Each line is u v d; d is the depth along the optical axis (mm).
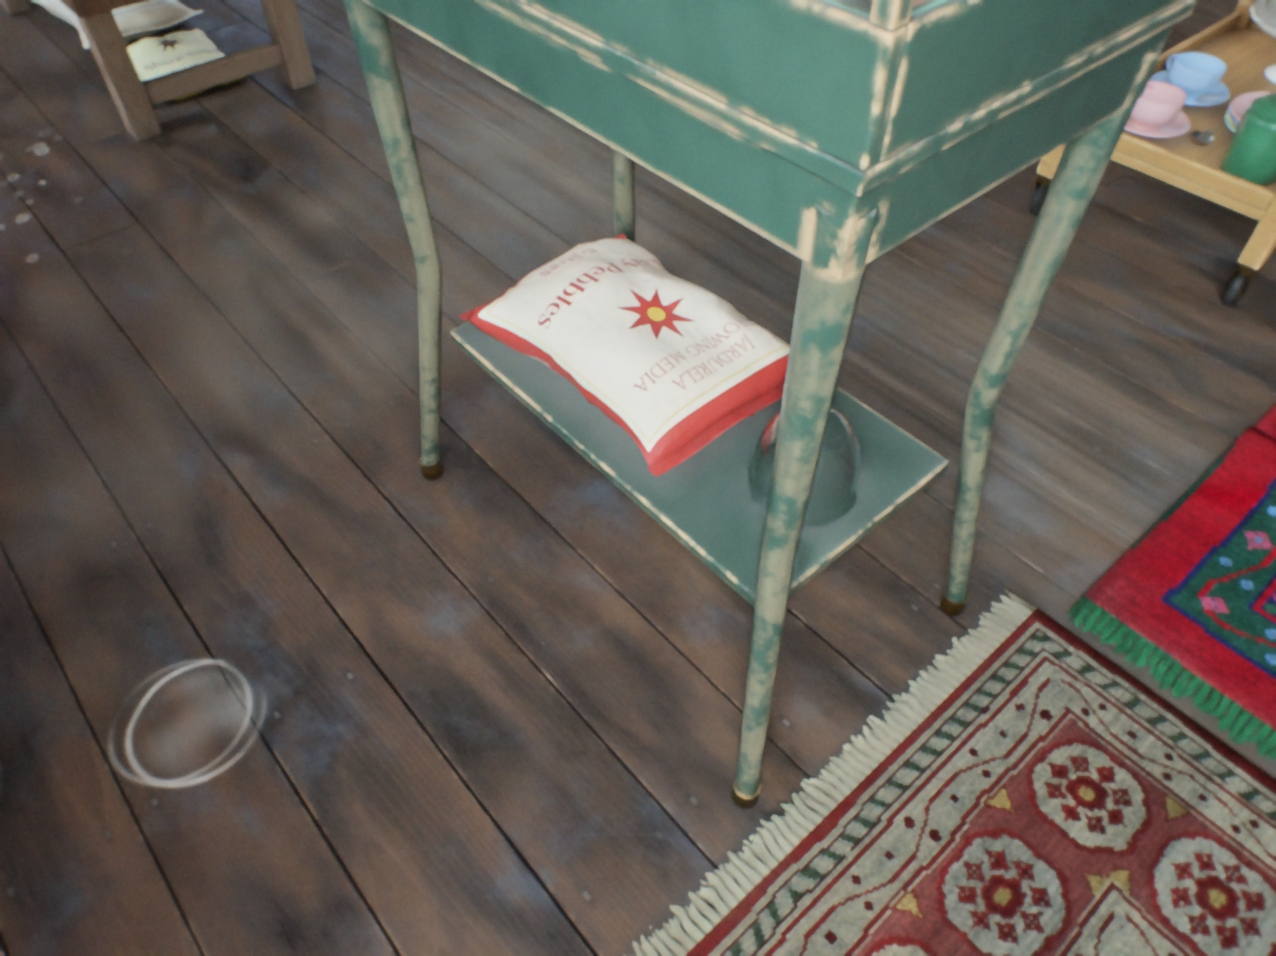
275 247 1740
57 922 929
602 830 988
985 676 1103
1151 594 1181
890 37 415
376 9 837
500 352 1105
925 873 948
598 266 1062
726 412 978
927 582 1207
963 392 1455
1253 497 1291
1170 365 1495
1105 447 1371
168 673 1121
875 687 1103
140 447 1383
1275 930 909
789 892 936
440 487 1325
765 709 892
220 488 1326
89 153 1986
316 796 1016
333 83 2208
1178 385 1463
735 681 1109
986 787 1009
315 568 1228
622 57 564
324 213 1819
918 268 1682
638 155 611
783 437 652
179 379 1487
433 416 1237
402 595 1197
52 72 2258
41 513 1296
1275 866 951
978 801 999
